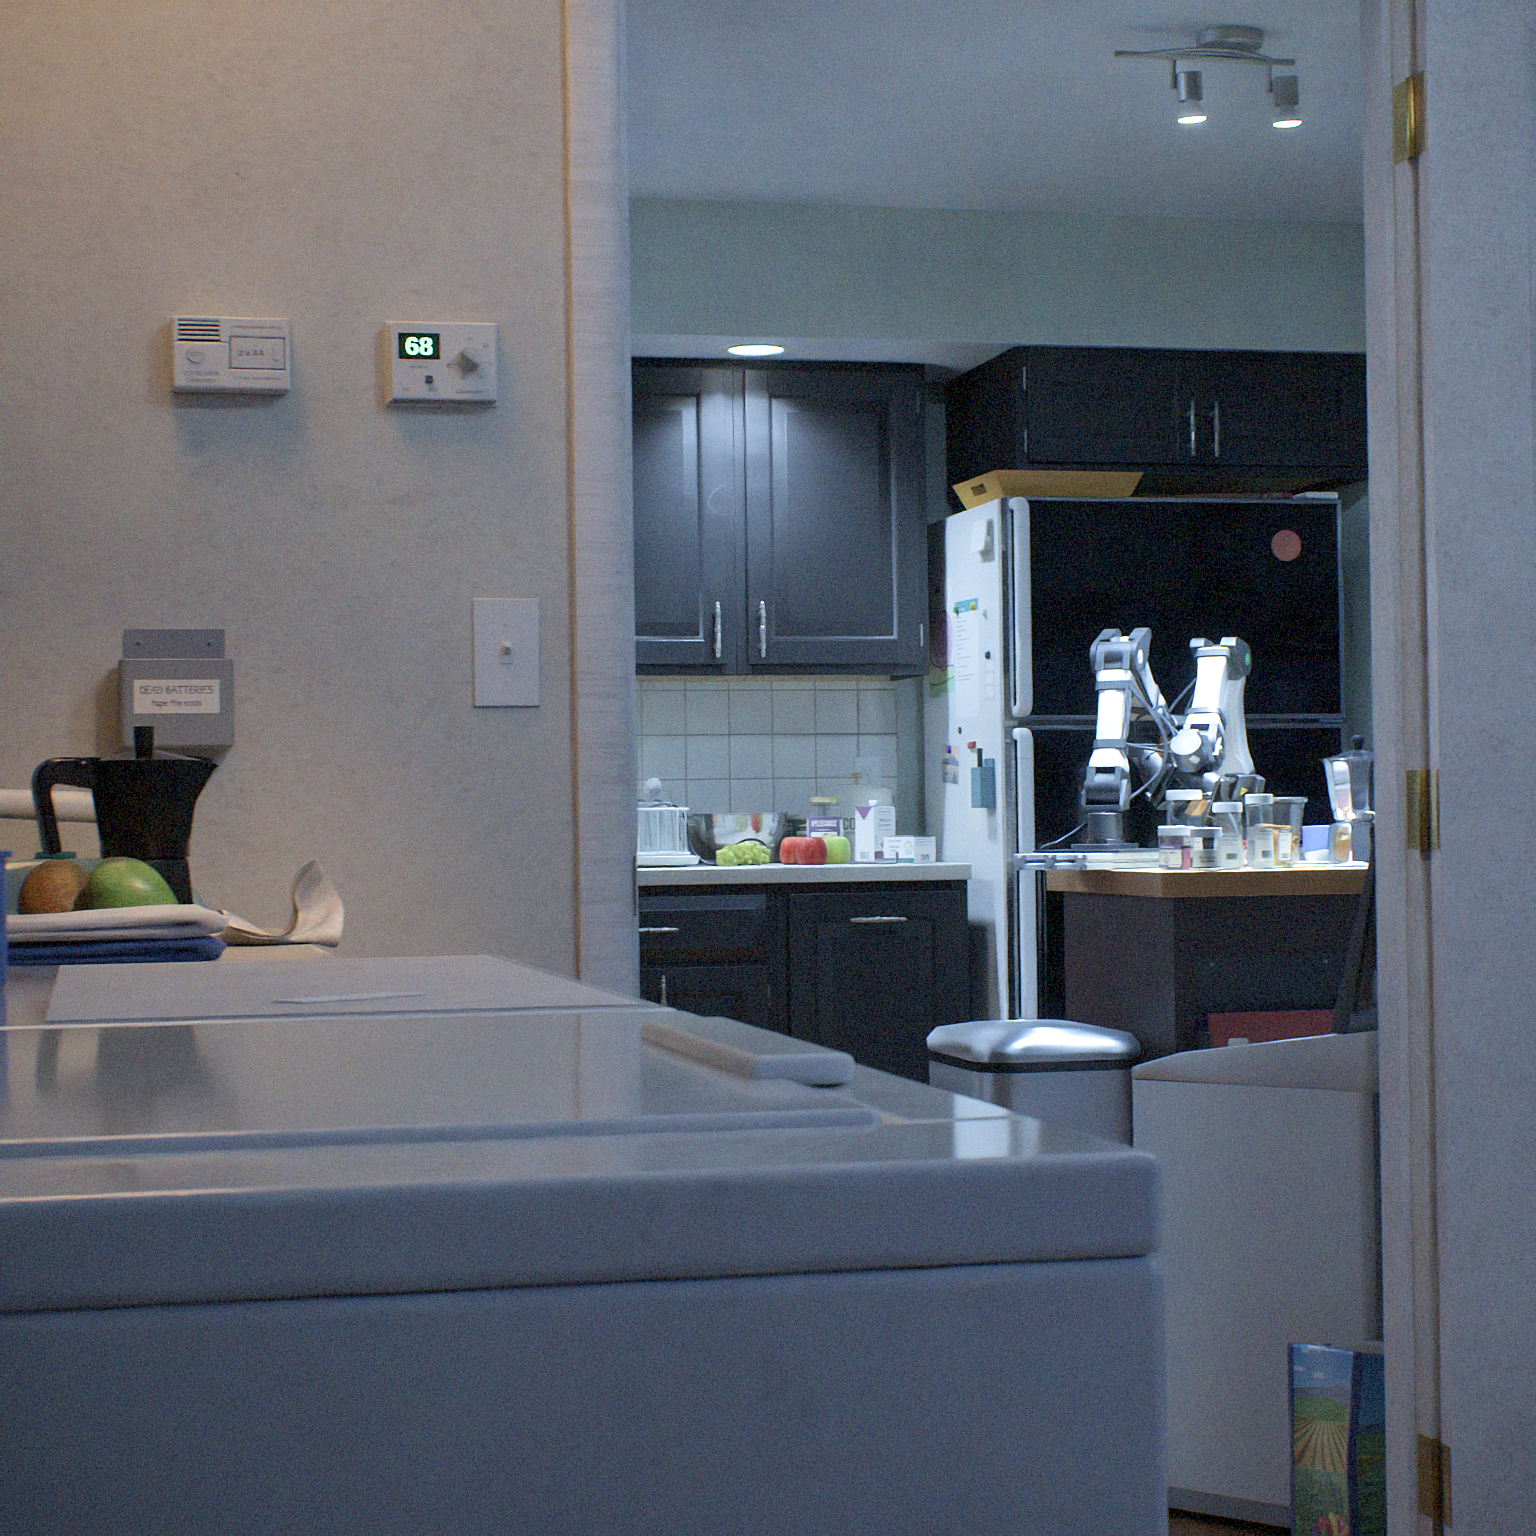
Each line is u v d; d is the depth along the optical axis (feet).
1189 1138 13.847
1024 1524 2.697
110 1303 2.524
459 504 10.165
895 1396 2.672
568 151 10.251
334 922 8.533
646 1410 2.620
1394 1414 11.210
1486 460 10.804
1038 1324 2.703
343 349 10.086
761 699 24.054
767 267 22.051
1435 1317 10.925
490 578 10.184
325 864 10.039
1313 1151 13.405
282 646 10.020
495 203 10.214
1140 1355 2.725
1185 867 17.038
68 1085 3.472
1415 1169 11.010
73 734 9.859
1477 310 10.811
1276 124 17.513
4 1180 2.641
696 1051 3.735
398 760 10.101
